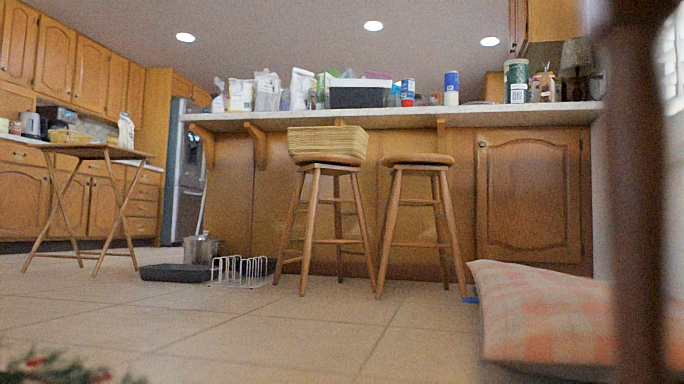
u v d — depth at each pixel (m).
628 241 0.274
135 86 5.086
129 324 1.201
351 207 2.578
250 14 3.856
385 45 4.416
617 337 0.279
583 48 2.161
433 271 2.429
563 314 0.883
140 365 0.859
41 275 2.191
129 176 4.568
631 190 0.274
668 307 0.270
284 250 2.070
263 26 4.080
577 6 2.420
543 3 2.462
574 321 0.848
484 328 0.965
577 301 0.929
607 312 0.875
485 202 2.393
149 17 3.972
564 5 2.436
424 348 1.049
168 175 5.151
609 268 0.287
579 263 2.260
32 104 3.741
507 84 2.238
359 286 2.150
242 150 2.770
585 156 2.321
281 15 3.857
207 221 2.778
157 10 3.837
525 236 2.333
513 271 1.277
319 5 3.663
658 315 0.266
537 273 1.326
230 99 2.521
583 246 2.279
